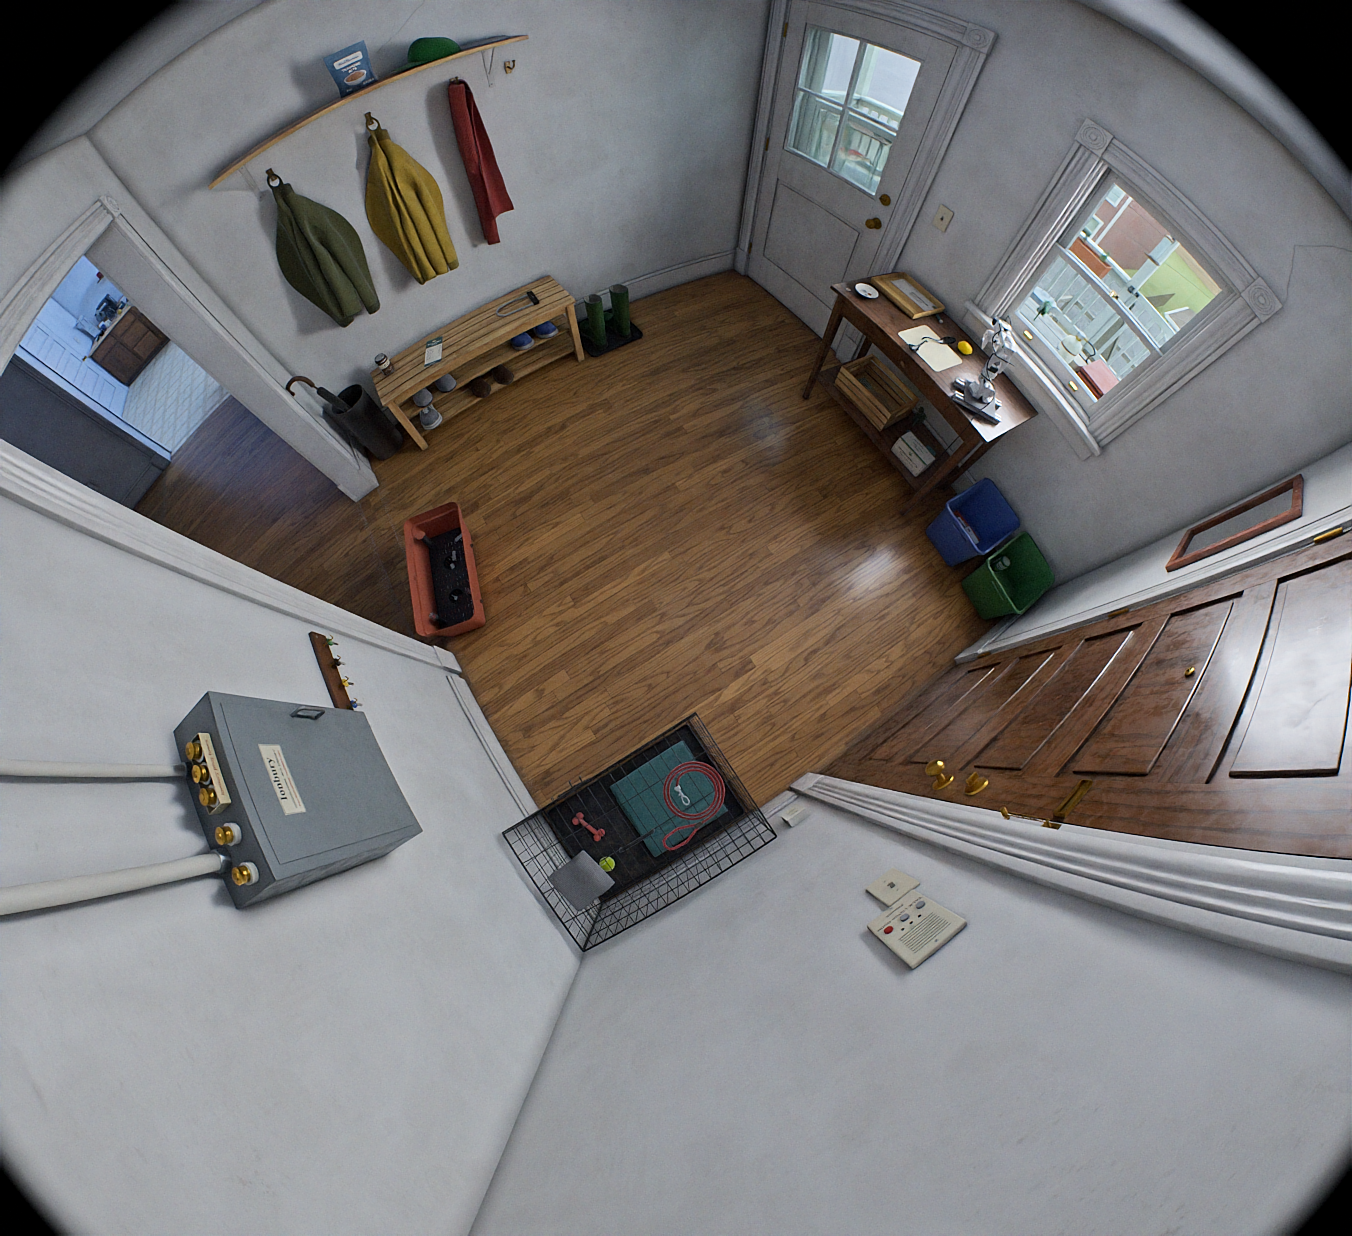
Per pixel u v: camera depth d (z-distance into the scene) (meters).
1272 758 0.270
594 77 0.869
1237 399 0.590
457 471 2.202
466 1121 0.507
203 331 0.796
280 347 1.326
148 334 2.212
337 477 1.928
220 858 0.412
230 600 0.724
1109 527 1.440
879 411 1.962
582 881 1.404
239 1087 0.235
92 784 0.266
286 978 0.428
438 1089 0.521
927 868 0.776
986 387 1.310
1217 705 0.438
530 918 1.290
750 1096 0.470
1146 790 0.471
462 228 1.389
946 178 0.973
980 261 1.182
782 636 2.096
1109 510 1.397
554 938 1.337
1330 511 0.293
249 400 1.197
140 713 0.395
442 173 1.059
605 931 1.574
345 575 2.112
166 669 0.481
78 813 0.228
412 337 1.810
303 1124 0.271
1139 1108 0.135
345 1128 0.318
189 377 2.426
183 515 2.180
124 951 0.208
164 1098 0.134
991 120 0.601
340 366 1.668
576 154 1.265
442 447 2.225
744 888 1.269
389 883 0.811
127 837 0.294
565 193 1.467
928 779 1.156
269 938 0.447
